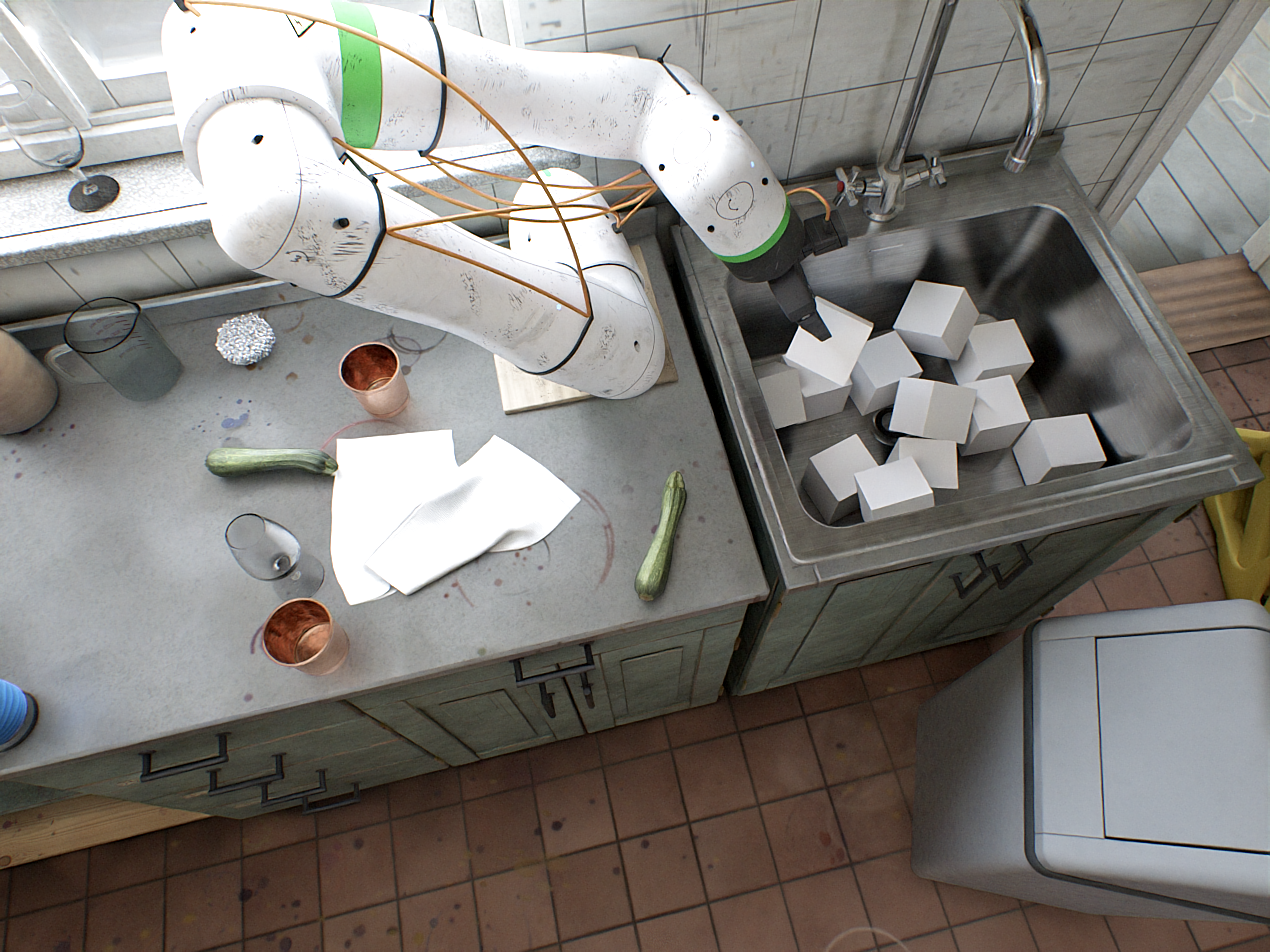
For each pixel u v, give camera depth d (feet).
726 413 3.920
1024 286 4.791
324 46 2.343
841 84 3.848
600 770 5.838
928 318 4.575
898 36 3.690
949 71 3.932
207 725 3.254
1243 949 5.339
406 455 3.748
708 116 2.809
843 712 6.001
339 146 2.336
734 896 5.486
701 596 3.455
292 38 2.284
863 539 3.552
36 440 3.806
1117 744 3.598
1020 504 3.617
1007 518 3.596
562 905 5.470
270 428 3.825
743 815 5.703
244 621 3.423
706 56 3.548
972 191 4.422
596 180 4.008
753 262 3.099
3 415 3.681
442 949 5.366
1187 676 3.508
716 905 5.464
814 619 4.413
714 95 3.734
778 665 5.251
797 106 3.900
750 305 4.550
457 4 3.548
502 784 5.803
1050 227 4.454
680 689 5.195
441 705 4.122
